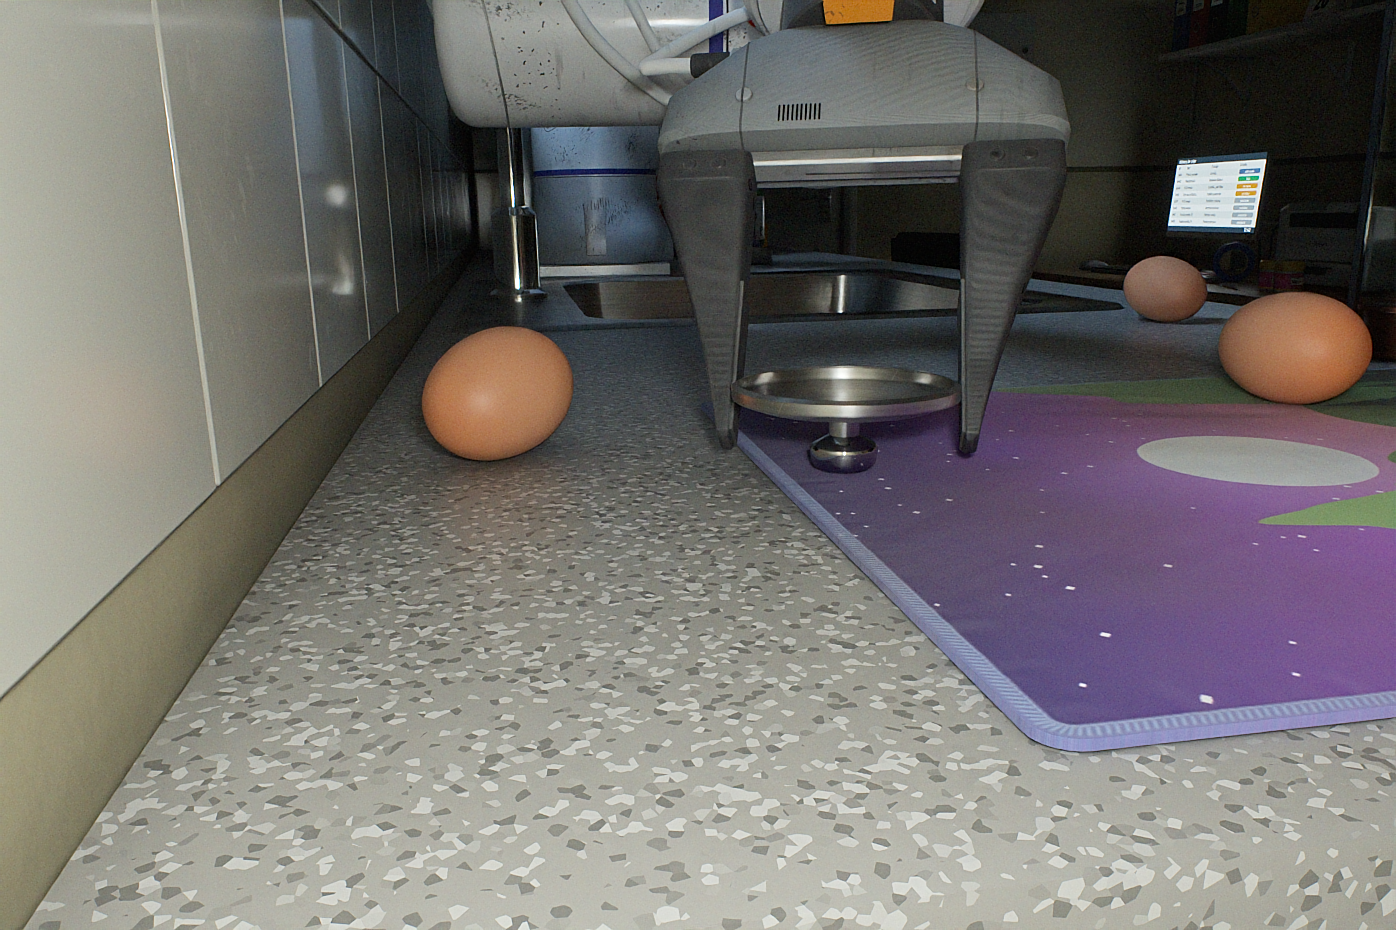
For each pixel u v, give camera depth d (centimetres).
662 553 25.4
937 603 21.2
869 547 24.8
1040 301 86.1
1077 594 21.6
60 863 15.6
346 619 21.7
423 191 90.3
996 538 25.3
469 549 26.0
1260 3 336.3
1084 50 405.1
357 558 25.5
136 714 19.0
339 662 19.6
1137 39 407.7
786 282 125.5
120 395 18.0
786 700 17.8
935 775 15.3
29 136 15.2
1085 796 14.7
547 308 87.0
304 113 37.0
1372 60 331.4
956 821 14.2
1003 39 383.7
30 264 14.9
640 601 22.4
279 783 15.5
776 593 22.7
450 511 29.3
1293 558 23.5
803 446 35.3
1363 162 337.3
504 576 24.0
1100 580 22.3
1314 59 354.9
